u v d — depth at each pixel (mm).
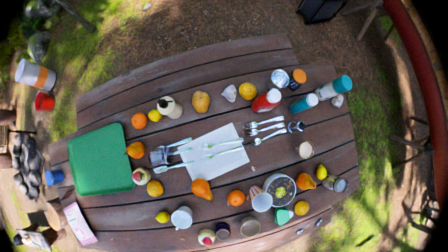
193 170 651
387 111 1406
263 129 648
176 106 588
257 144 651
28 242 835
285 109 659
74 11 1006
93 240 604
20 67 825
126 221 642
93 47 1448
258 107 572
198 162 652
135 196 647
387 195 1362
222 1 1459
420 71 722
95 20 1470
